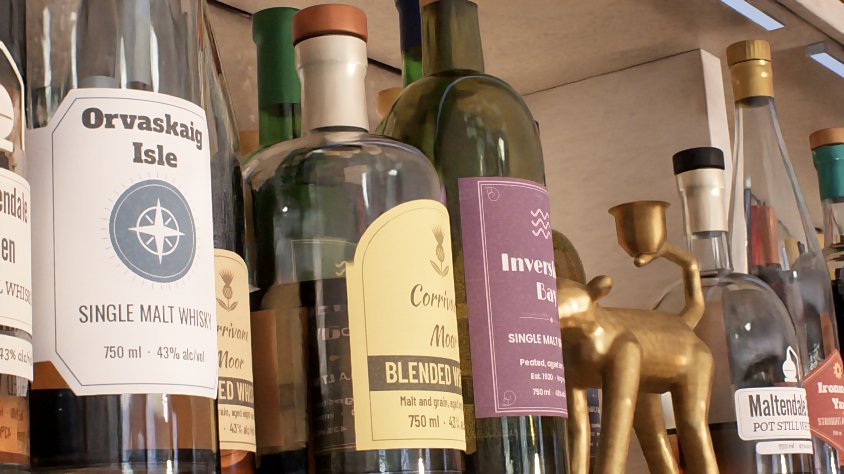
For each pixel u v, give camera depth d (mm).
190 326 494
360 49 656
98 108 492
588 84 1176
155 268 488
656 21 1061
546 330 684
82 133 489
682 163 974
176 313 490
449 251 636
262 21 838
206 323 504
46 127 491
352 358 590
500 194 684
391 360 594
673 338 816
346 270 597
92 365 473
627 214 849
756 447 897
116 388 473
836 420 1005
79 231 482
